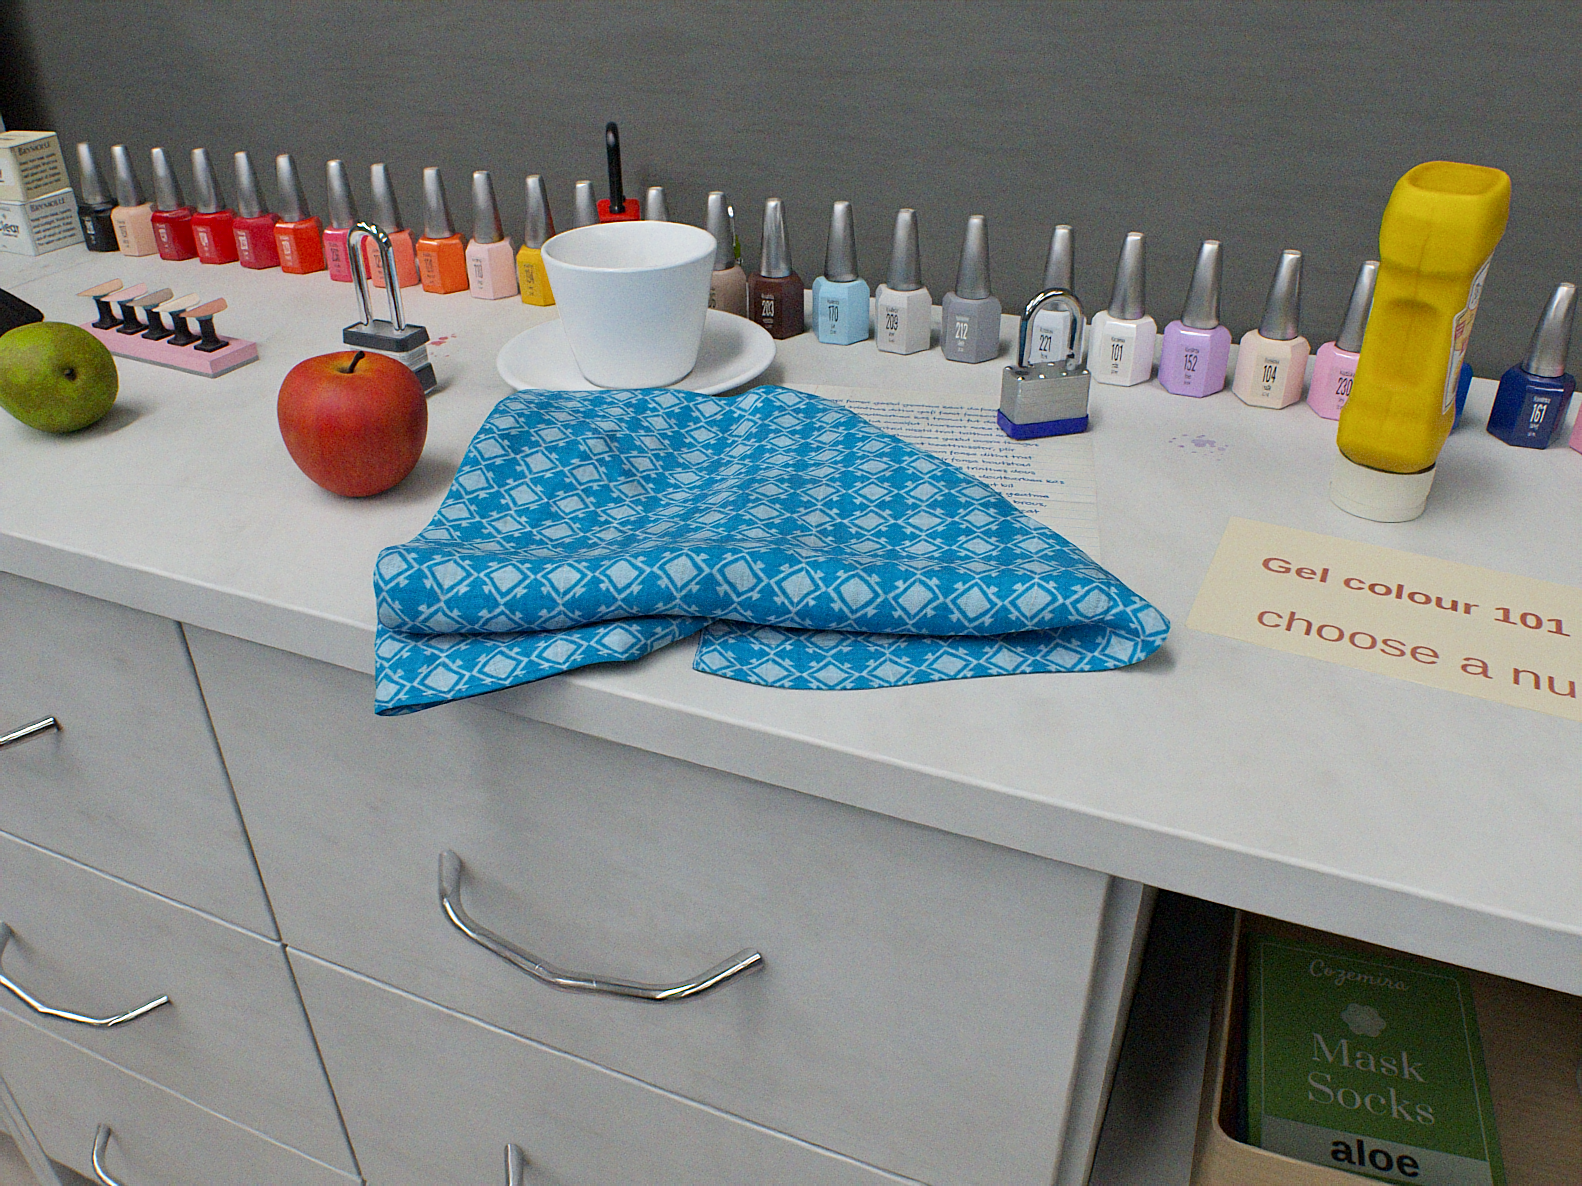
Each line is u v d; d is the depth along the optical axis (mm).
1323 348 633
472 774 516
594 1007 565
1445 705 427
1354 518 545
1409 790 389
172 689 576
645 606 445
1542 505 554
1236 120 685
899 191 782
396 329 653
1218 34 667
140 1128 884
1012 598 443
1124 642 447
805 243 825
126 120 1006
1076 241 754
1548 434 599
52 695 625
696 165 828
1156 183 719
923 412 646
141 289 739
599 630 448
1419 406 499
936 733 417
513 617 447
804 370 701
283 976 672
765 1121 557
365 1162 751
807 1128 547
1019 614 443
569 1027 582
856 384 682
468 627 451
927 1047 487
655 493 544
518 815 517
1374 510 540
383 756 535
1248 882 373
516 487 526
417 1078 668
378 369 548
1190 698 432
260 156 969
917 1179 533
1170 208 723
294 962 659
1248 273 723
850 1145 540
